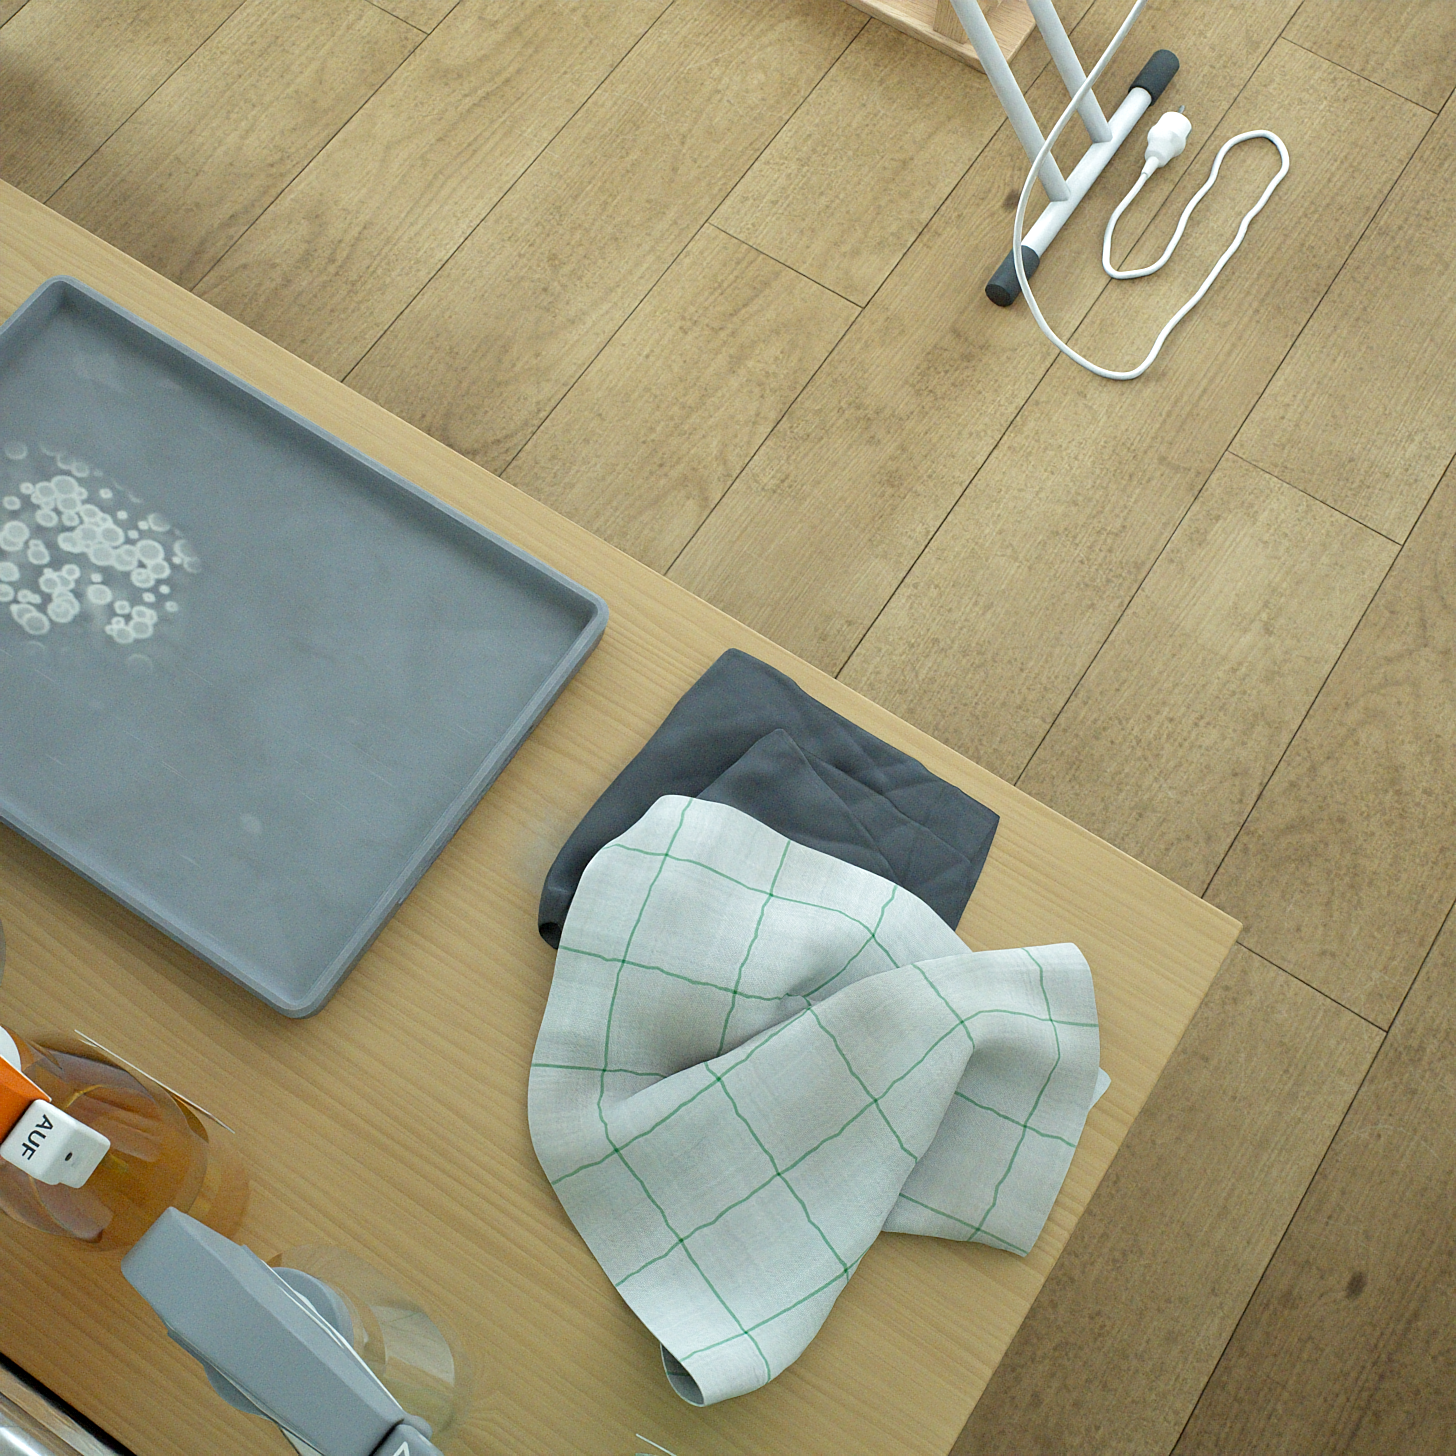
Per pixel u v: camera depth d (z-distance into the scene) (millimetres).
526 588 760
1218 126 1956
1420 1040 1580
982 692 1695
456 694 743
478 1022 697
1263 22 2013
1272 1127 1548
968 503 1772
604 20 1990
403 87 1948
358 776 728
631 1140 662
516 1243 667
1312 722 1692
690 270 1867
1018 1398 1460
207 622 752
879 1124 665
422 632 753
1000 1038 667
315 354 1818
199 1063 689
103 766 727
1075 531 1763
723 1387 620
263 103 1935
